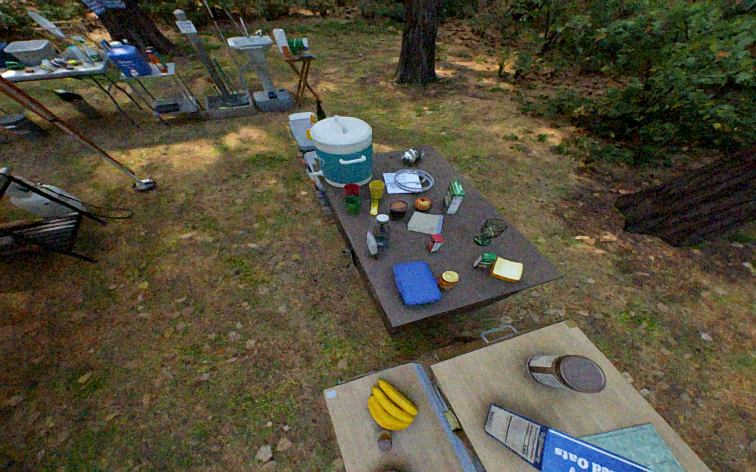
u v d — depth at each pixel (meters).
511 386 0.580
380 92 3.802
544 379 0.546
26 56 2.470
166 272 1.929
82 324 1.687
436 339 1.649
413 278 0.930
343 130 1.044
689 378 1.526
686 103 2.463
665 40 2.207
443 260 1.062
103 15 3.968
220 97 3.464
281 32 2.854
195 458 1.287
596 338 1.664
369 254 1.076
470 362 0.609
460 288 0.985
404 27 3.375
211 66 3.054
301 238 2.133
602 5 4.034
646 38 2.239
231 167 2.697
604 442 0.517
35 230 1.898
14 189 1.878
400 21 6.015
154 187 2.481
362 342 1.634
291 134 2.444
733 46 1.591
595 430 0.532
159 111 2.943
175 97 3.075
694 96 2.253
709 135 2.695
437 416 0.852
